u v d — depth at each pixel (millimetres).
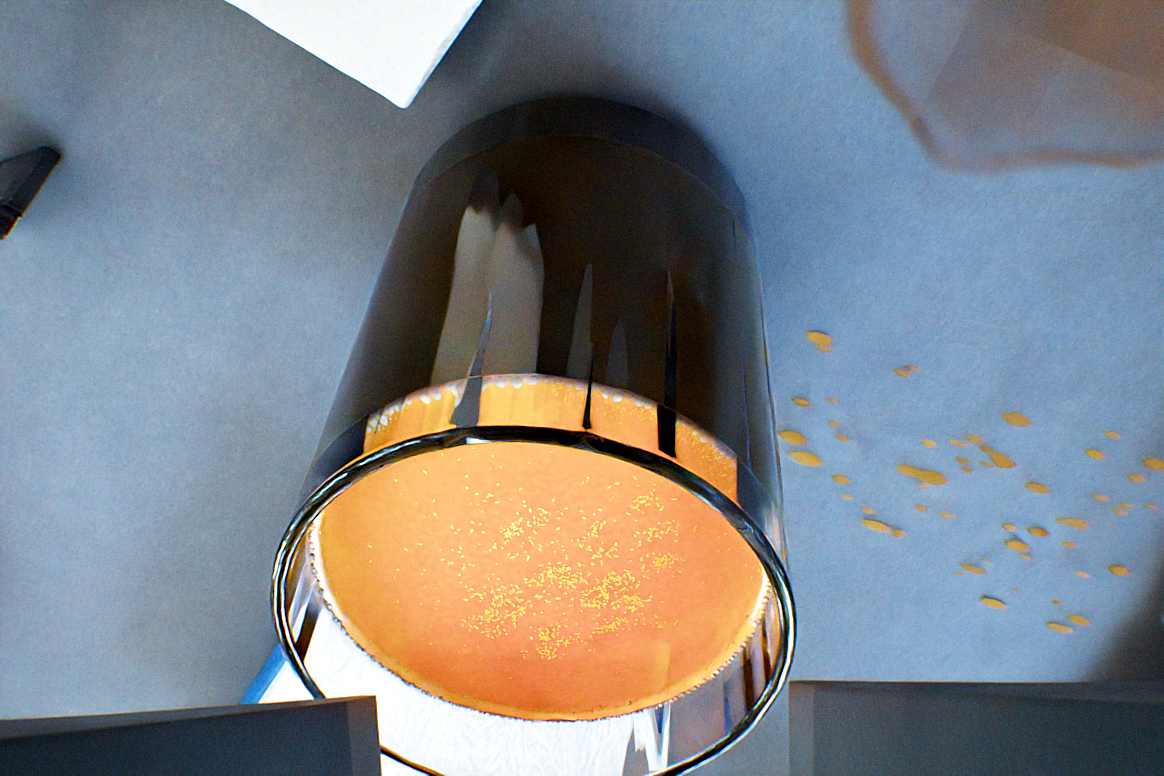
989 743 83
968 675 333
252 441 308
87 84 261
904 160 258
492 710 227
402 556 210
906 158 258
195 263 283
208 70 258
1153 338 275
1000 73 247
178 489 318
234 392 301
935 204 263
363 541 209
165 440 310
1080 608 318
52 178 274
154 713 98
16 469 318
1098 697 73
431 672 224
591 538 205
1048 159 255
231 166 269
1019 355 280
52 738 72
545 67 253
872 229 267
